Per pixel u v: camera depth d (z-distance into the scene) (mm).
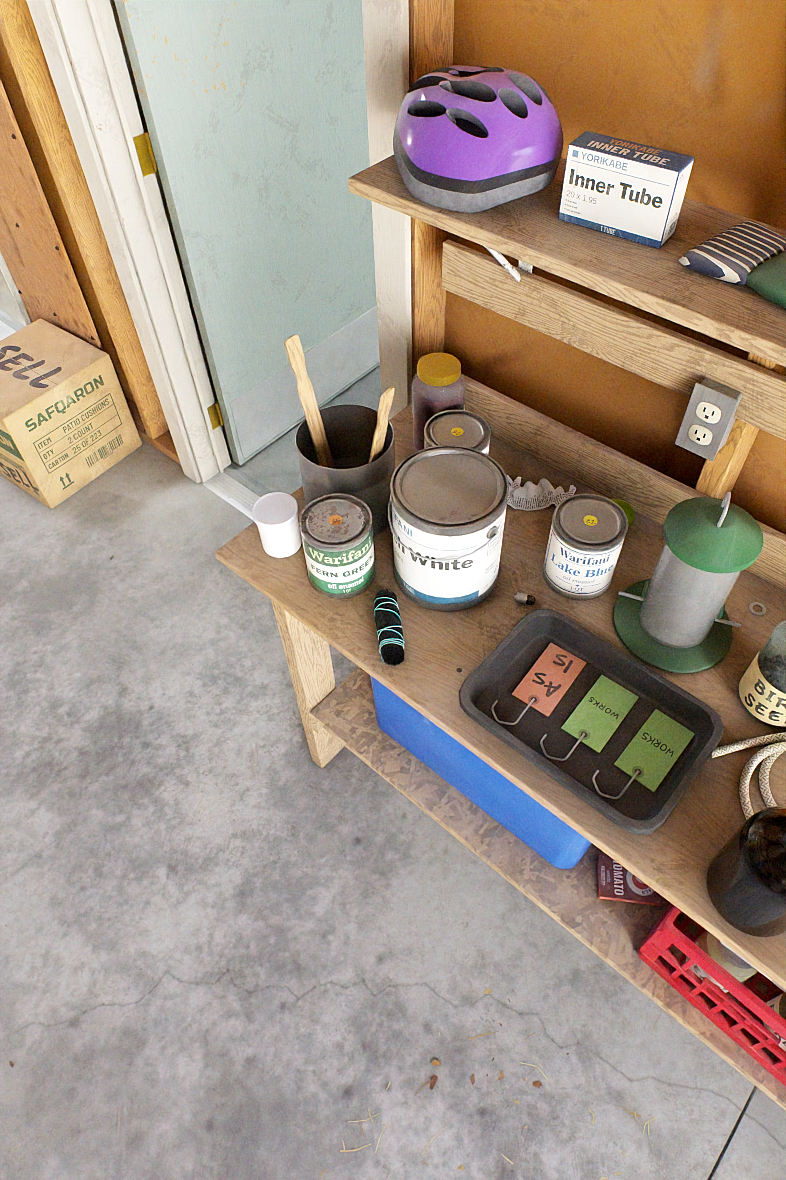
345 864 1797
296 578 1228
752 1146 1451
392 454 1194
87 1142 1480
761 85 896
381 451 1172
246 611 2262
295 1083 1531
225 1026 1596
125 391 2824
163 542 2440
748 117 925
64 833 1860
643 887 1447
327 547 1103
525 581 1212
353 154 2308
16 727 2043
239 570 1242
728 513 964
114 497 2571
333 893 1757
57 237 2183
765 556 1170
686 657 1104
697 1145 1454
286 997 1627
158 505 2543
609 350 1134
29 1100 1525
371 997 1623
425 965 1659
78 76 1645
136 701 2083
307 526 1129
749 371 1006
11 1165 1461
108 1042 1584
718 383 1045
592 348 1153
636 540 1259
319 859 1806
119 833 1857
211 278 2134
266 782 1929
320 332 2604
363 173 1003
